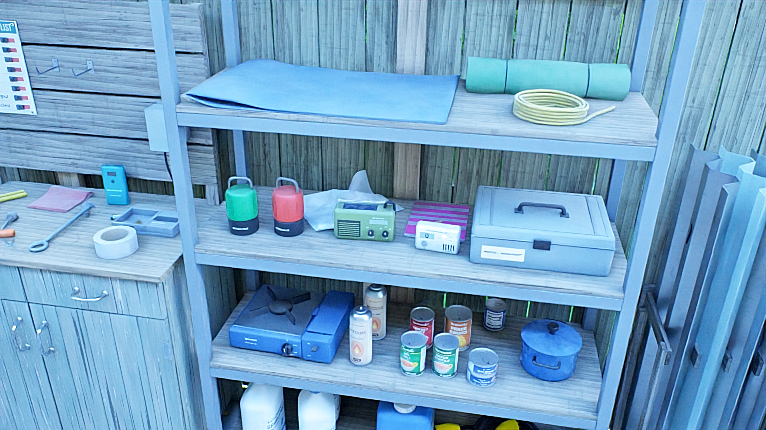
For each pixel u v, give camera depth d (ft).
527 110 4.906
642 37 5.542
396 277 5.488
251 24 6.444
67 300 6.120
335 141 6.832
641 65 5.642
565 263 5.398
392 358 6.431
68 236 6.372
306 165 7.018
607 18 5.822
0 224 6.580
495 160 6.601
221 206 6.511
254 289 7.491
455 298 7.415
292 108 5.068
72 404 6.751
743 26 5.646
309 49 6.448
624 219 6.619
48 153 7.098
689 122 6.085
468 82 5.552
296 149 6.956
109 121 6.780
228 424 7.893
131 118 6.716
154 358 6.243
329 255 5.654
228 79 5.425
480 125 4.834
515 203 5.832
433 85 5.741
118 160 6.971
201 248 5.739
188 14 6.114
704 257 5.231
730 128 6.040
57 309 6.195
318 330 6.349
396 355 6.474
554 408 5.832
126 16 6.237
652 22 5.476
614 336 5.371
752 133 6.023
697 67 5.861
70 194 7.169
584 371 6.296
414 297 7.509
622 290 5.215
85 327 6.234
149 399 6.505
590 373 6.270
